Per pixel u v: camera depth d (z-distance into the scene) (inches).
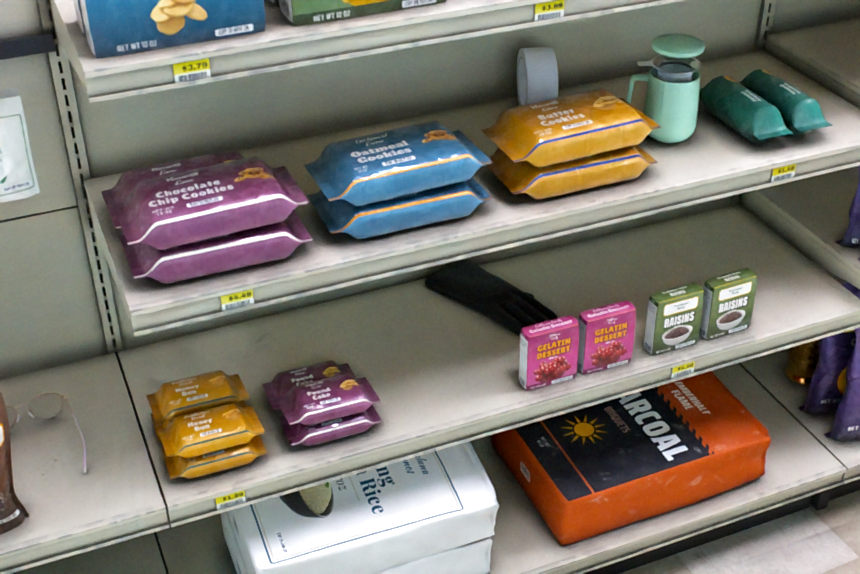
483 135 73.06
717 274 82.68
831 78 77.91
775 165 69.94
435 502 72.62
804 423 89.75
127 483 65.84
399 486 73.19
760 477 84.93
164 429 66.53
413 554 73.19
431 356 75.20
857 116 74.89
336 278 61.97
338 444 68.40
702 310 75.75
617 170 66.83
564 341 71.19
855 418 86.37
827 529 88.65
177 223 57.59
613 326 72.19
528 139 64.51
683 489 81.02
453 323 78.13
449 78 75.39
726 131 73.27
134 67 52.72
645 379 74.51
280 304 79.46
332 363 72.42
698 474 80.86
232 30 54.76
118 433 69.32
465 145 65.25
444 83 75.44
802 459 86.45
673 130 70.73
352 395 67.64
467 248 64.36
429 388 72.56
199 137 70.73
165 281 59.04
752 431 82.74
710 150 71.21
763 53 83.21
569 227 66.44
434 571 75.03
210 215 58.09
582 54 78.42
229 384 68.73
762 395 92.54
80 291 73.01
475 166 63.01
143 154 69.88
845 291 80.83
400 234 63.53
